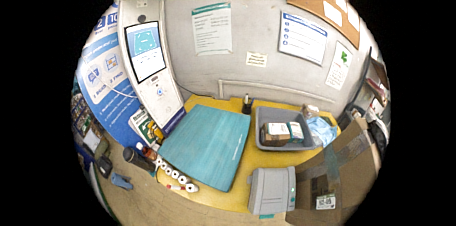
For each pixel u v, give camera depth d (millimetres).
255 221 448
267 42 472
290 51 461
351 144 66
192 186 263
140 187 536
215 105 739
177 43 552
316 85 557
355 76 263
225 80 738
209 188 306
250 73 662
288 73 582
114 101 174
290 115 587
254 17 366
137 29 115
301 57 457
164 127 417
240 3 303
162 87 364
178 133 467
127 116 260
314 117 543
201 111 607
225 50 570
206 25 445
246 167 386
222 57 613
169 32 472
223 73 705
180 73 761
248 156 430
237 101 777
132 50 147
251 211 169
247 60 596
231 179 303
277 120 602
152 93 315
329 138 414
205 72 723
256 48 521
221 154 389
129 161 181
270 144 431
